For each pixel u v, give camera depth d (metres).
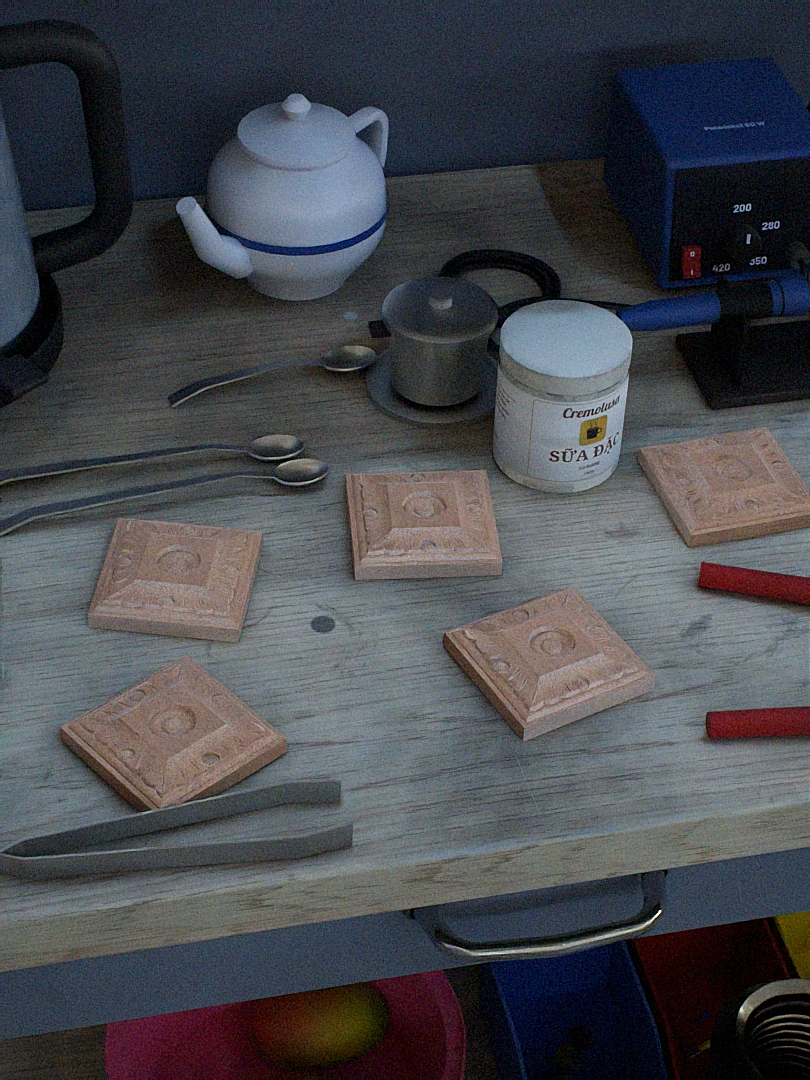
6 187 1.333
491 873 1.140
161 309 1.457
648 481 1.344
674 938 1.802
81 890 1.099
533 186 1.579
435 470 1.345
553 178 1.587
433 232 1.532
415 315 1.358
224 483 1.330
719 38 1.584
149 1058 1.726
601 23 1.556
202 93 1.523
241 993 1.246
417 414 1.382
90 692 1.199
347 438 1.365
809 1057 1.604
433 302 1.362
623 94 1.503
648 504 1.328
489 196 1.568
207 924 1.117
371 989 1.757
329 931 1.229
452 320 1.356
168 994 1.233
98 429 1.364
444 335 1.346
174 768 1.139
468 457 1.355
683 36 1.576
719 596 1.270
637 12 1.556
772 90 1.504
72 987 1.212
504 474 1.344
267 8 1.493
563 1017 1.797
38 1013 1.219
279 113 1.426
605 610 1.259
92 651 1.222
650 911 1.225
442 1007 1.712
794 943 1.842
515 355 1.290
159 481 1.329
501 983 1.790
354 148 1.433
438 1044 1.707
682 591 1.273
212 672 1.213
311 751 1.172
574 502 1.327
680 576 1.282
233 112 1.537
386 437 1.367
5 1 1.450
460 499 1.301
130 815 1.115
